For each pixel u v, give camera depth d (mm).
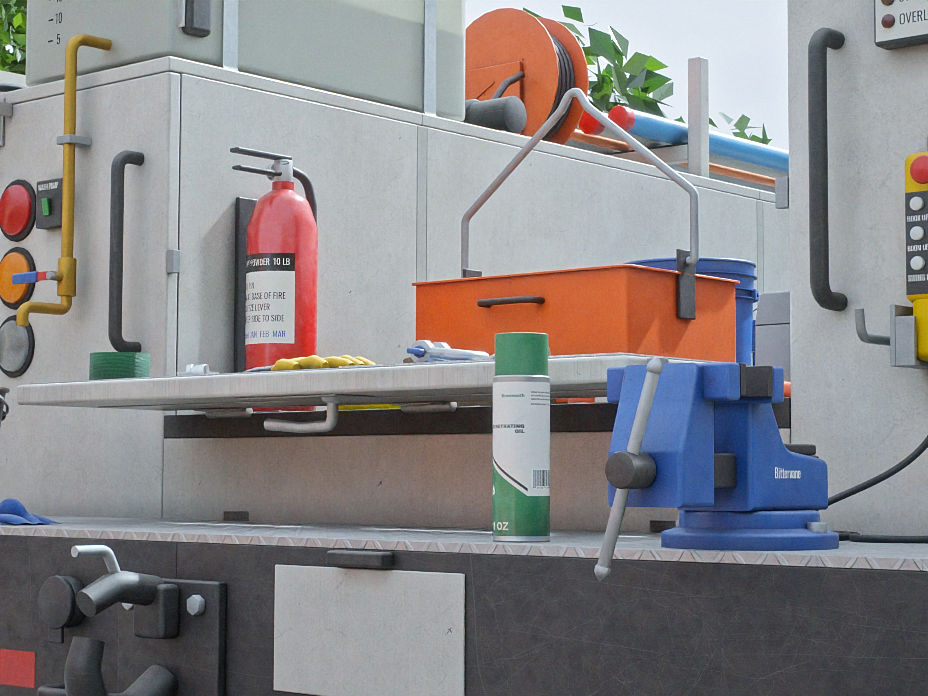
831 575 1788
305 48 3597
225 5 3436
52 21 3574
